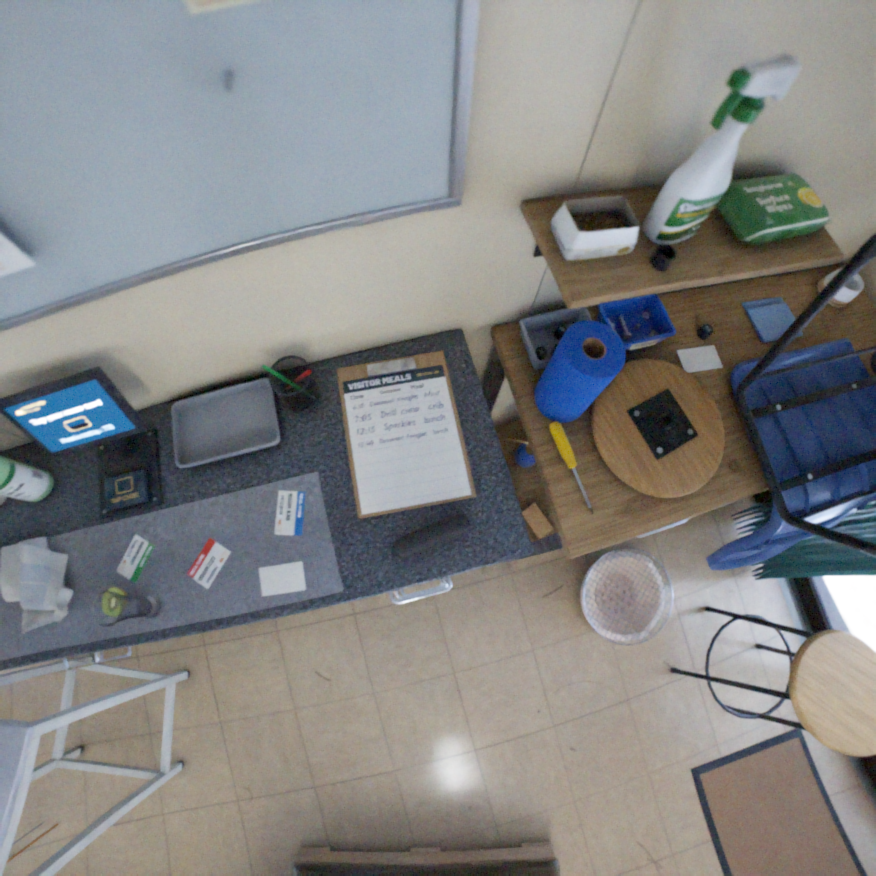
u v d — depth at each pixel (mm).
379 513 876
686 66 479
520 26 405
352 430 926
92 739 1496
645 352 1006
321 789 1460
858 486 891
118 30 318
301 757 1496
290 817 1426
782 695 1065
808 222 610
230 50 355
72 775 1455
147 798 1436
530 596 1676
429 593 914
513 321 1037
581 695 1558
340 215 599
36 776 1279
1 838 792
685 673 1481
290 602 826
